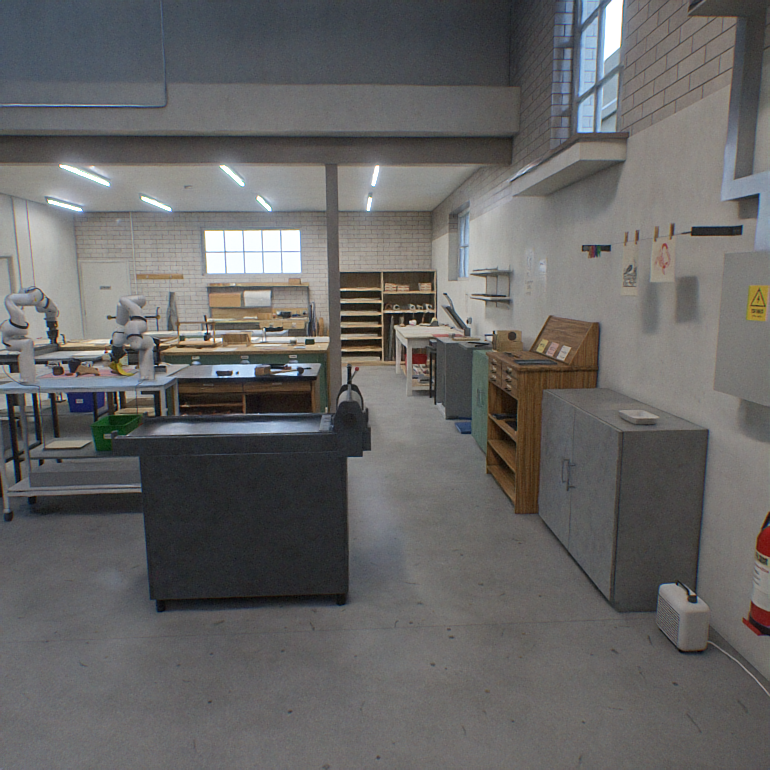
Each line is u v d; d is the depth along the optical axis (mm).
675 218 2998
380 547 3605
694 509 2801
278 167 7388
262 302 11801
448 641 2654
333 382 6281
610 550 2834
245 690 2345
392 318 11481
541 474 3861
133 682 2398
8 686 2380
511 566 3350
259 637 2696
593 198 4004
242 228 11946
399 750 2037
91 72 5851
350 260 12003
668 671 2437
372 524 3950
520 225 5734
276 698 2298
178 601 3009
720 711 2208
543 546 3600
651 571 2841
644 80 3288
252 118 5576
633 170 3433
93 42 5809
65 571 3336
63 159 5770
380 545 3632
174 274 11846
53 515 4152
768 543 2127
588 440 3077
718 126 2637
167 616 2874
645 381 3334
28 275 9946
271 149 5856
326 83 5981
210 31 5849
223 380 4406
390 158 5929
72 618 2863
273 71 5937
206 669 2475
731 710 2213
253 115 5573
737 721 2158
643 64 3296
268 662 2517
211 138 5811
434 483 4748
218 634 2722
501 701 2271
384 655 2558
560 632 2715
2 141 5715
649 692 2314
